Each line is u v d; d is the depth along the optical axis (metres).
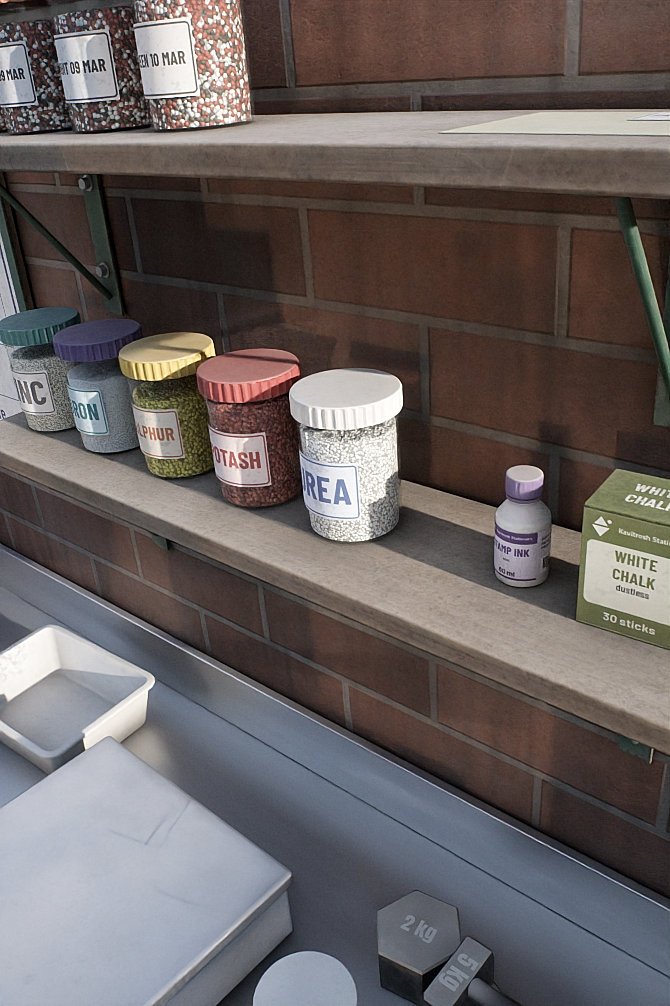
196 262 0.836
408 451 0.756
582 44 0.521
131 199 0.861
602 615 0.550
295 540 0.684
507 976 0.805
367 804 1.005
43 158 0.636
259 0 0.662
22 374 0.892
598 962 0.810
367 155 0.449
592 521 0.525
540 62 0.542
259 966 0.834
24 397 0.907
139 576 1.175
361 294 0.718
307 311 0.766
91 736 1.067
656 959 0.791
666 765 0.710
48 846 0.846
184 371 0.748
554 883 0.843
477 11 0.555
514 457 0.684
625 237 0.444
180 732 1.136
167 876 0.805
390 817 0.985
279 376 0.684
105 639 1.295
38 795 0.907
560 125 0.443
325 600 0.632
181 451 0.781
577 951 0.822
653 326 0.500
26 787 1.067
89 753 0.957
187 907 0.773
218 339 0.862
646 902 0.769
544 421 0.652
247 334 0.830
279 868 0.804
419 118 0.551
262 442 0.703
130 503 0.763
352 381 0.658
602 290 0.579
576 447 0.643
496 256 0.621
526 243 0.601
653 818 0.744
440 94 0.597
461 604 0.591
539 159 0.390
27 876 0.815
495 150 0.402
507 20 0.545
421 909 0.815
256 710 1.085
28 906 0.785
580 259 0.580
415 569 0.634
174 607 1.147
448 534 0.675
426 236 0.653
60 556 1.317
